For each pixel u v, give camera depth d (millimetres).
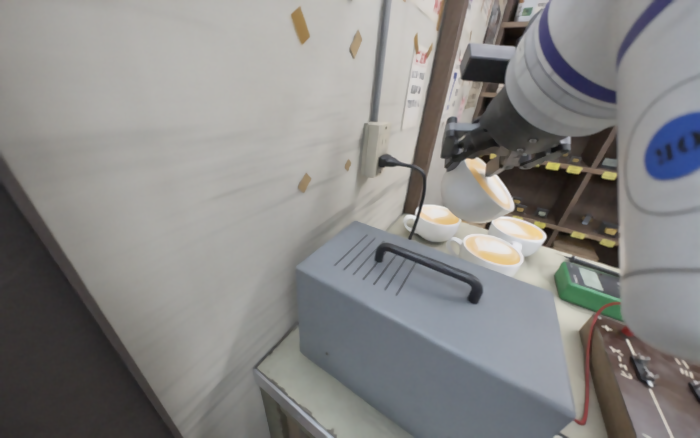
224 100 180
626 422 256
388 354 226
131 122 139
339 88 291
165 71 145
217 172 193
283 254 299
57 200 124
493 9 966
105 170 136
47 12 105
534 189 1679
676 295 69
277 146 237
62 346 141
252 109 202
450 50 520
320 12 231
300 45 223
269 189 246
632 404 264
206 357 244
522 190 1719
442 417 218
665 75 81
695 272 67
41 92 110
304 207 306
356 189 417
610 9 118
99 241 144
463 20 506
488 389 177
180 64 150
